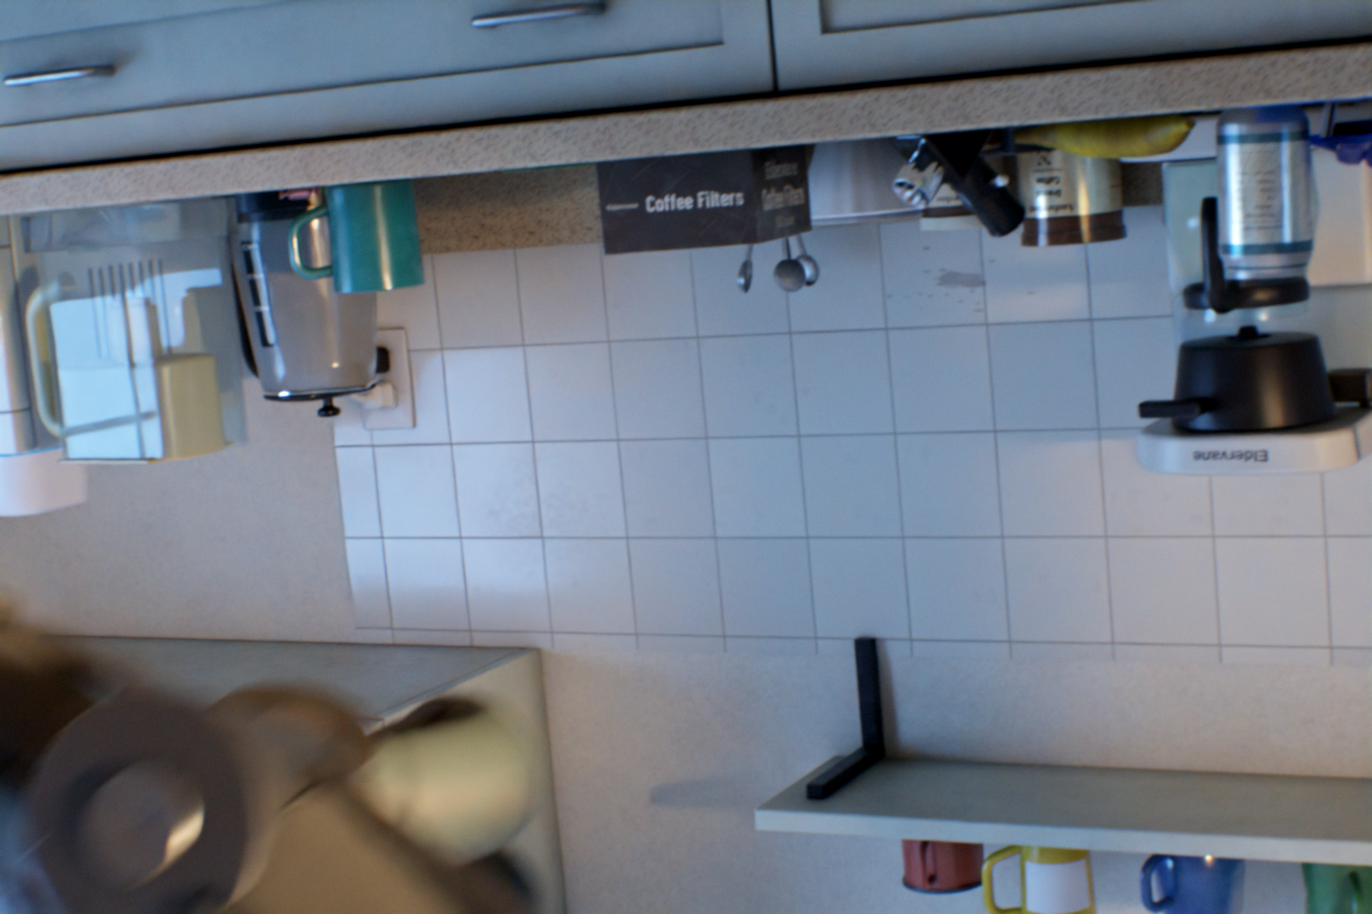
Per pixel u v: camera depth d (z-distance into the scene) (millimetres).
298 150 1928
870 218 2094
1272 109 1653
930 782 2366
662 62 1792
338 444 2734
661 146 1775
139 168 2006
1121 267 2275
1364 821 2109
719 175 1831
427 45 1892
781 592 2499
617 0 1808
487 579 2668
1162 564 2302
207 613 2869
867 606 2455
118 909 168
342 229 2054
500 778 232
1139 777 2315
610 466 2571
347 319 2403
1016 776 2359
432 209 2591
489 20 1822
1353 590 2220
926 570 2418
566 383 2580
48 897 170
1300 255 1668
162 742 171
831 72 1730
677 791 2602
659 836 2622
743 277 2347
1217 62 1574
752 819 2564
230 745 169
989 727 2418
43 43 2074
